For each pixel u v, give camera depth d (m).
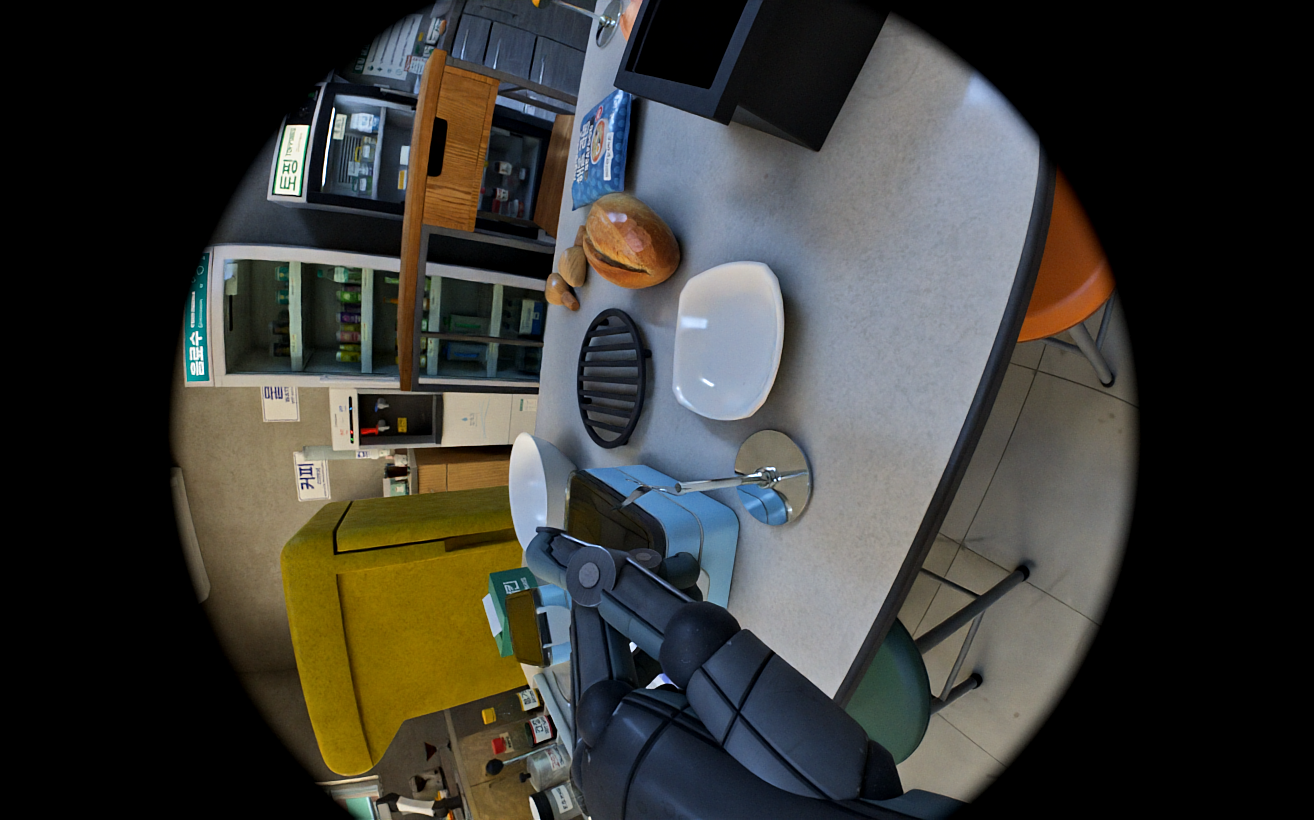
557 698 0.829
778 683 0.104
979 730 0.804
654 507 0.380
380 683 1.034
